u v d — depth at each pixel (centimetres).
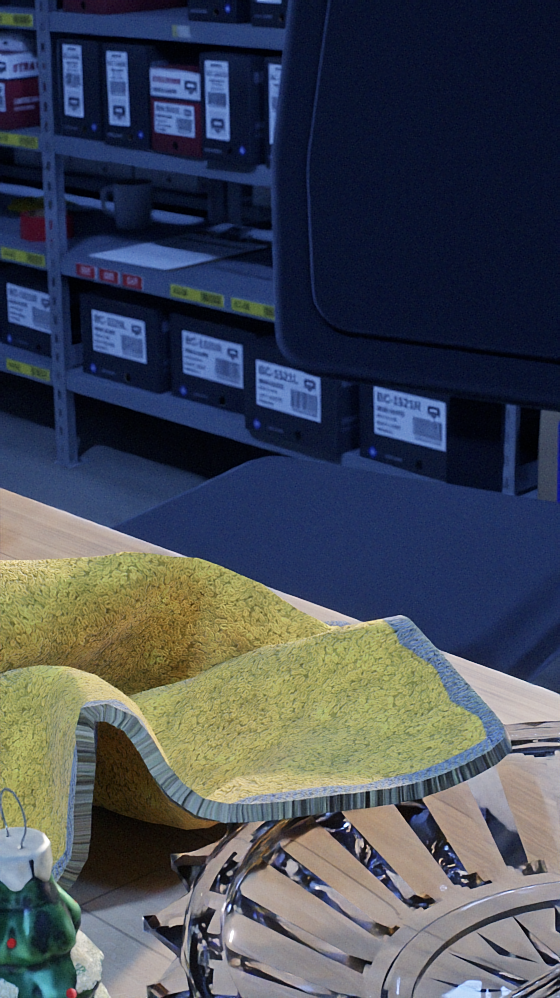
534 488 308.5
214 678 47.9
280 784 41.2
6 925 32.9
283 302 198.2
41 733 44.4
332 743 43.2
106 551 64.1
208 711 47.1
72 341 386.4
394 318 191.0
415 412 312.6
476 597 160.8
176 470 382.2
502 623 156.2
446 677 44.0
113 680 50.0
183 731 47.1
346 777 41.3
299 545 173.2
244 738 45.7
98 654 48.8
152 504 362.8
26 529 66.2
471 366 188.5
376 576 165.7
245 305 336.2
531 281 182.8
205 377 354.2
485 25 180.2
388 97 186.8
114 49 344.8
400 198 188.2
